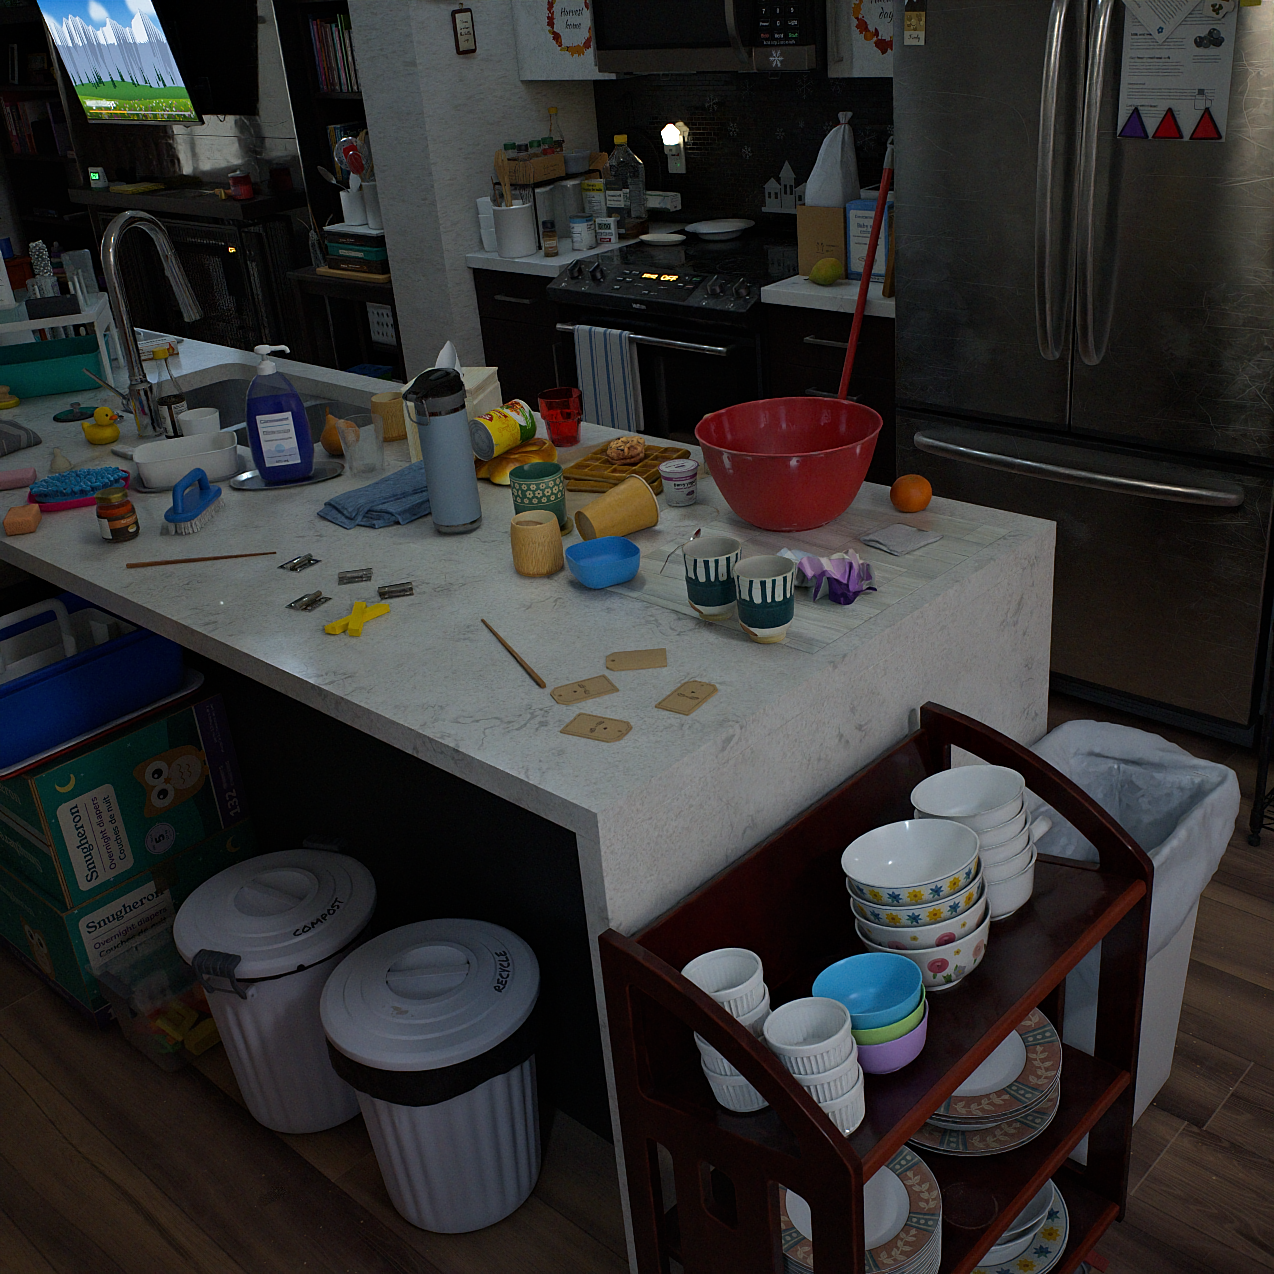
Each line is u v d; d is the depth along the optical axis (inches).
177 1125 97.30
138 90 223.23
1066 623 131.73
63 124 270.57
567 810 62.29
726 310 148.71
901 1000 62.76
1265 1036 96.06
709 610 75.79
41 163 289.82
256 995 88.70
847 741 74.04
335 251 195.71
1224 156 106.87
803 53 144.46
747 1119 60.66
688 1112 61.94
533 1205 88.48
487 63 173.48
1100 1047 76.97
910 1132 58.14
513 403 99.29
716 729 66.34
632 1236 72.59
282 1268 85.81
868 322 141.11
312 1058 92.19
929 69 120.72
